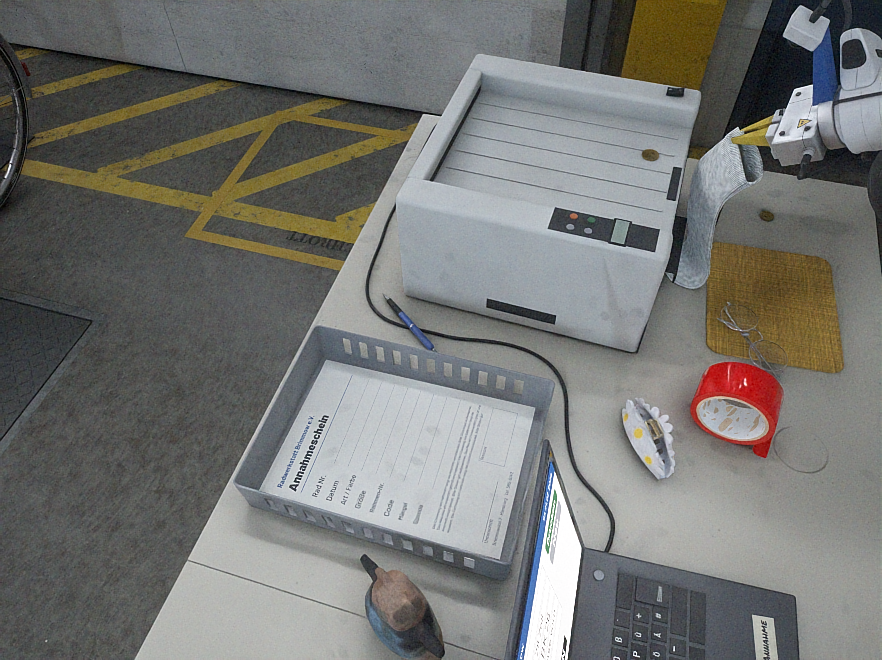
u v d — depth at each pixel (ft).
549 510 2.038
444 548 2.462
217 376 6.196
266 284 6.856
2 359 6.367
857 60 2.437
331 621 2.508
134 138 8.330
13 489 5.566
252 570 2.626
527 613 1.811
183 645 2.468
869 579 2.560
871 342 3.215
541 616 1.952
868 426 2.948
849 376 3.103
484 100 3.514
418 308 3.393
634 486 2.803
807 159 2.554
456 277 3.167
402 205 2.925
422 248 3.092
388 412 3.007
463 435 2.931
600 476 2.832
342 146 8.158
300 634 2.482
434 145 3.129
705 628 2.412
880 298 3.374
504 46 7.484
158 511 5.428
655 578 2.523
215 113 8.606
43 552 5.245
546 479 2.008
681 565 2.605
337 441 2.926
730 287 3.426
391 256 3.611
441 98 8.232
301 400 3.063
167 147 8.212
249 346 6.393
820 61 2.415
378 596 2.149
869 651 2.411
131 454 5.737
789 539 2.658
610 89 3.354
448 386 3.096
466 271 3.112
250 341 6.428
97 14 8.787
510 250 2.918
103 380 6.194
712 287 3.428
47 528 5.361
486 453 2.878
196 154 8.121
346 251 7.108
